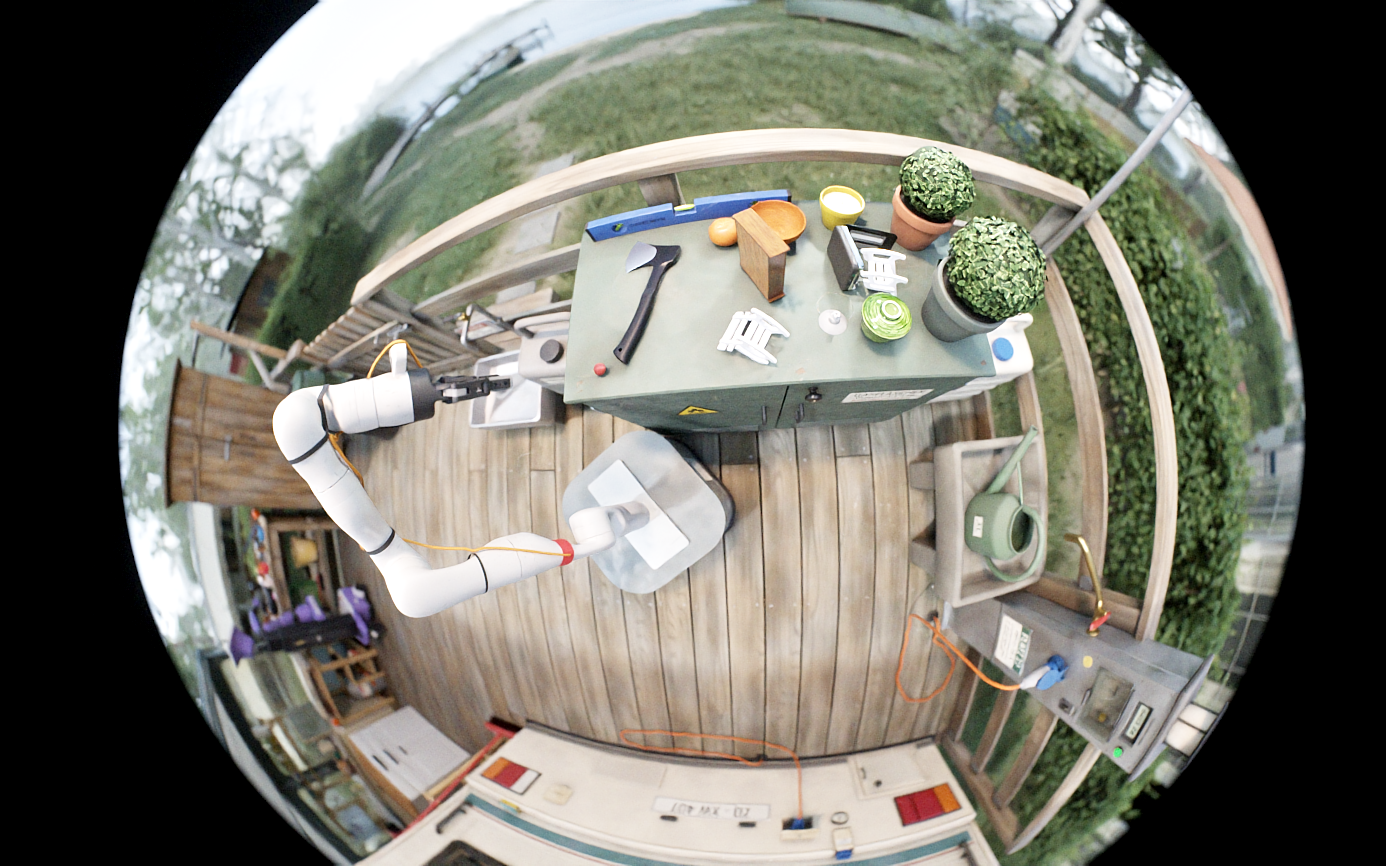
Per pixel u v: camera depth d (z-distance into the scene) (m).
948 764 1.154
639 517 0.914
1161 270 0.578
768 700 1.118
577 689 1.234
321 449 0.217
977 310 0.381
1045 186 0.378
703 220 0.641
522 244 2.305
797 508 1.236
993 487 0.780
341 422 0.242
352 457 1.722
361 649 1.360
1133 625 0.245
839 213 0.522
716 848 0.503
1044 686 0.366
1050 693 0.367
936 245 0.559
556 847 0.417
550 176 0.541
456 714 1.291
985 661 1.298
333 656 1.083
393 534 0.351
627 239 0.661
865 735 1.007
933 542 1.038
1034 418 0.792
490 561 0.459
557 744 1.093
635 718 1.174
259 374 1.583
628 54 3.064
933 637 1.031
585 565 1.320
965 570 0.832
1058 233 0.476
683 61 2.570
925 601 1.093
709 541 0.974
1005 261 0.292
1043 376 1.509
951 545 0.791
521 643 1.308
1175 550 0.565
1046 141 1.077
